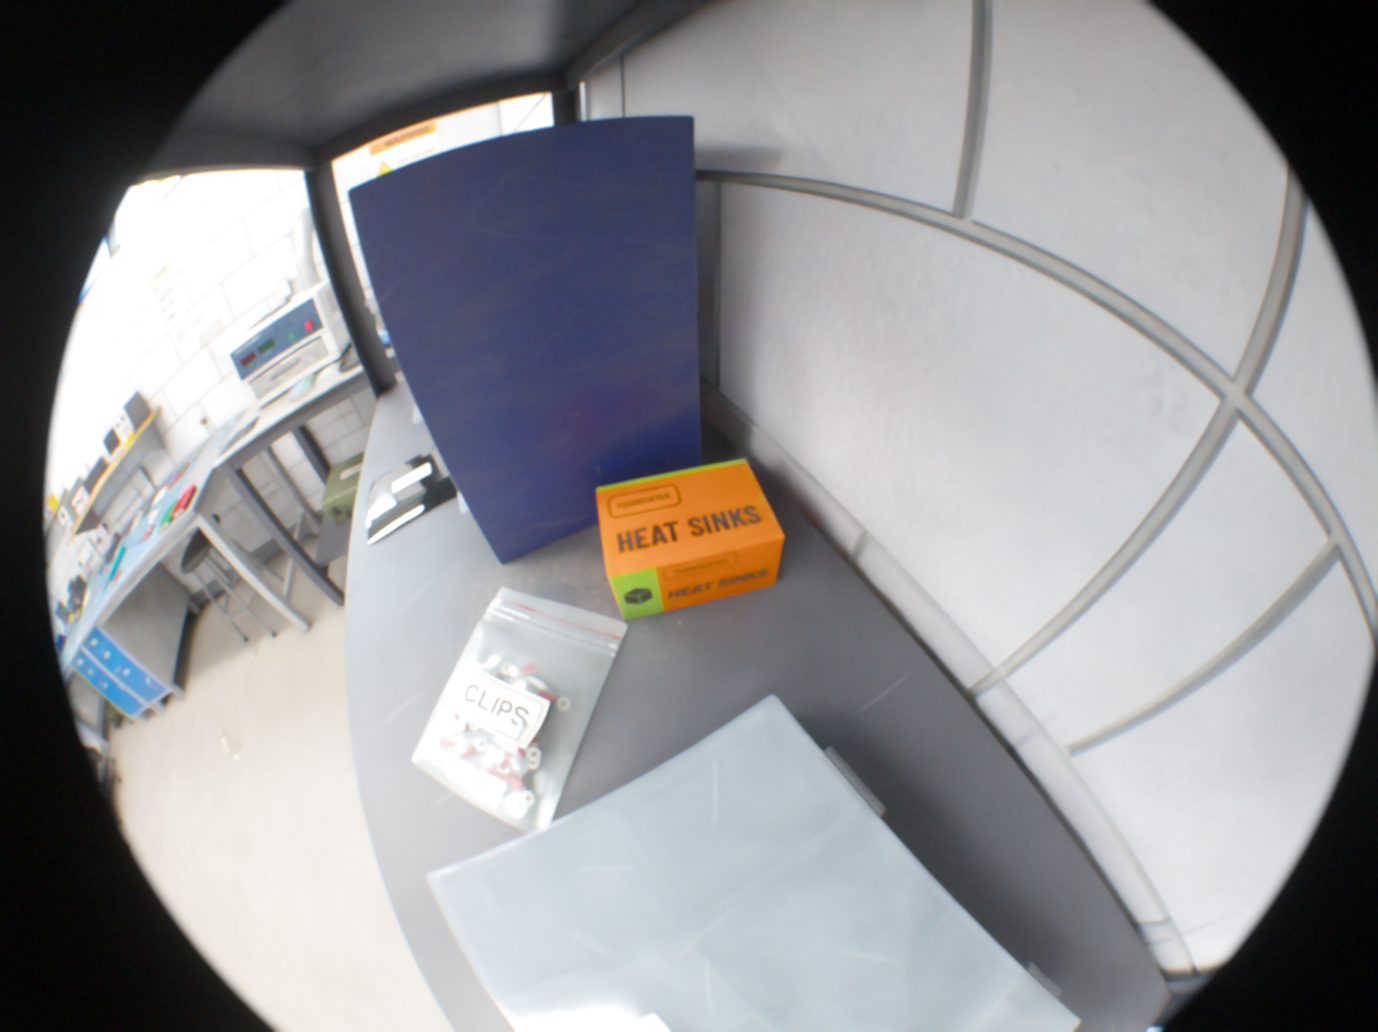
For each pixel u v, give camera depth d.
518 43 0.176
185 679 0.796
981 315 0.141
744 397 0.350
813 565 0.284
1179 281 0.058
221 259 0.528
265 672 1.005
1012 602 0.180
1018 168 0.089
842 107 0.133
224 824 0.463
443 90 0.231
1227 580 0.068
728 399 0.389
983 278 0.131
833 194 0.180
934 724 0.206
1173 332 0.071
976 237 0.128
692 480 0.266
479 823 0.164
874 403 0.223
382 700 0.203
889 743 0.201
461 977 0.095
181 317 0.487
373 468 0.360
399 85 0.161
